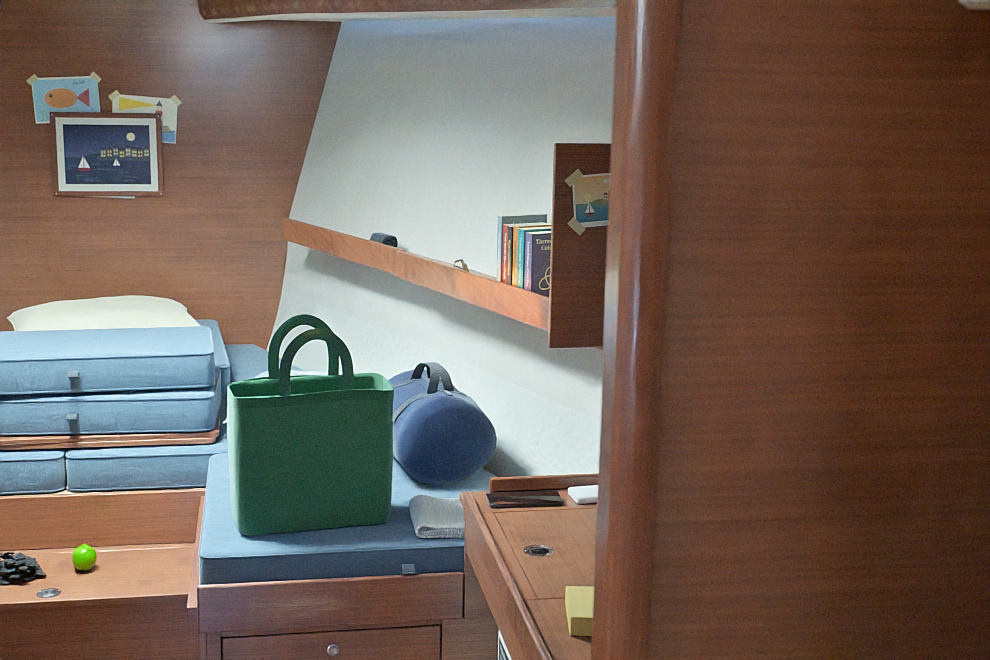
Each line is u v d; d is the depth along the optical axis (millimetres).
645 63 1225
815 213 1301
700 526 1353
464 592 2683
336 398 2665
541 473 3084
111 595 2971
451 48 3742
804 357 1333
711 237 1287
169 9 4237
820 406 1348
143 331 3503
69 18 4188
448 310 3576
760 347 1322
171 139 4323
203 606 2588
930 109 1300
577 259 2571
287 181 4424
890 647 1426
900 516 1393
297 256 4405
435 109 3760
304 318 2772
